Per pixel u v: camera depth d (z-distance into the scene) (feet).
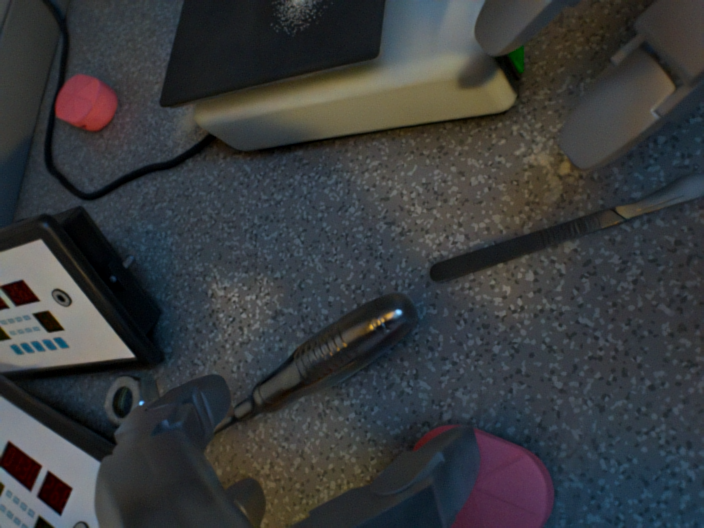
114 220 1.589
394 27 1.003
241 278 1.304
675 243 0.882
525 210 1.019
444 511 0.658
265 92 1.122
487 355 0.988
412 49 0.972
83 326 1.297
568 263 0.959
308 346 1.060
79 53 1.938
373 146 1.217
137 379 1.319
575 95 1.025
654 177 0.922
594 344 0.907
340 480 1.063
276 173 1.332
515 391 0.950
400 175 1.166
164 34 1.706
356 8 0.955
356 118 1.122
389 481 0.640
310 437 1.116
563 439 0.893
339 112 1.107
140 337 1.273
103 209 1.628
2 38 1.860
